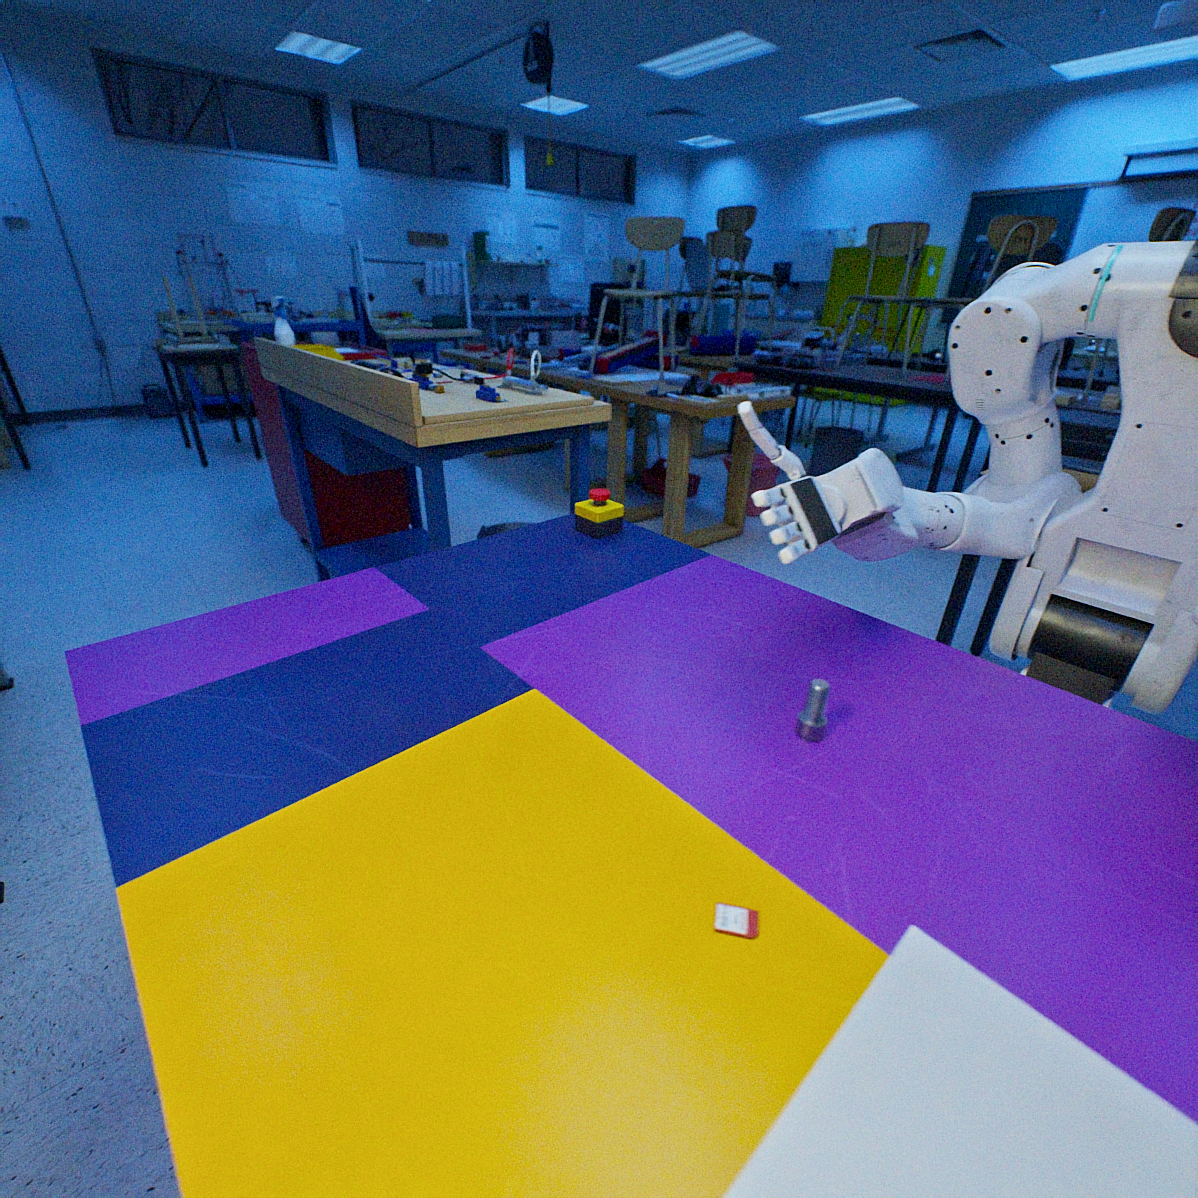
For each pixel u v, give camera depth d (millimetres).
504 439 1458
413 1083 359
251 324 4227
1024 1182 325
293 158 5782
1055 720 682
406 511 2780
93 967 1143
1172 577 771
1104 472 759
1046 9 4033
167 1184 873
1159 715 1916
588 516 1139
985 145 6014
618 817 543
